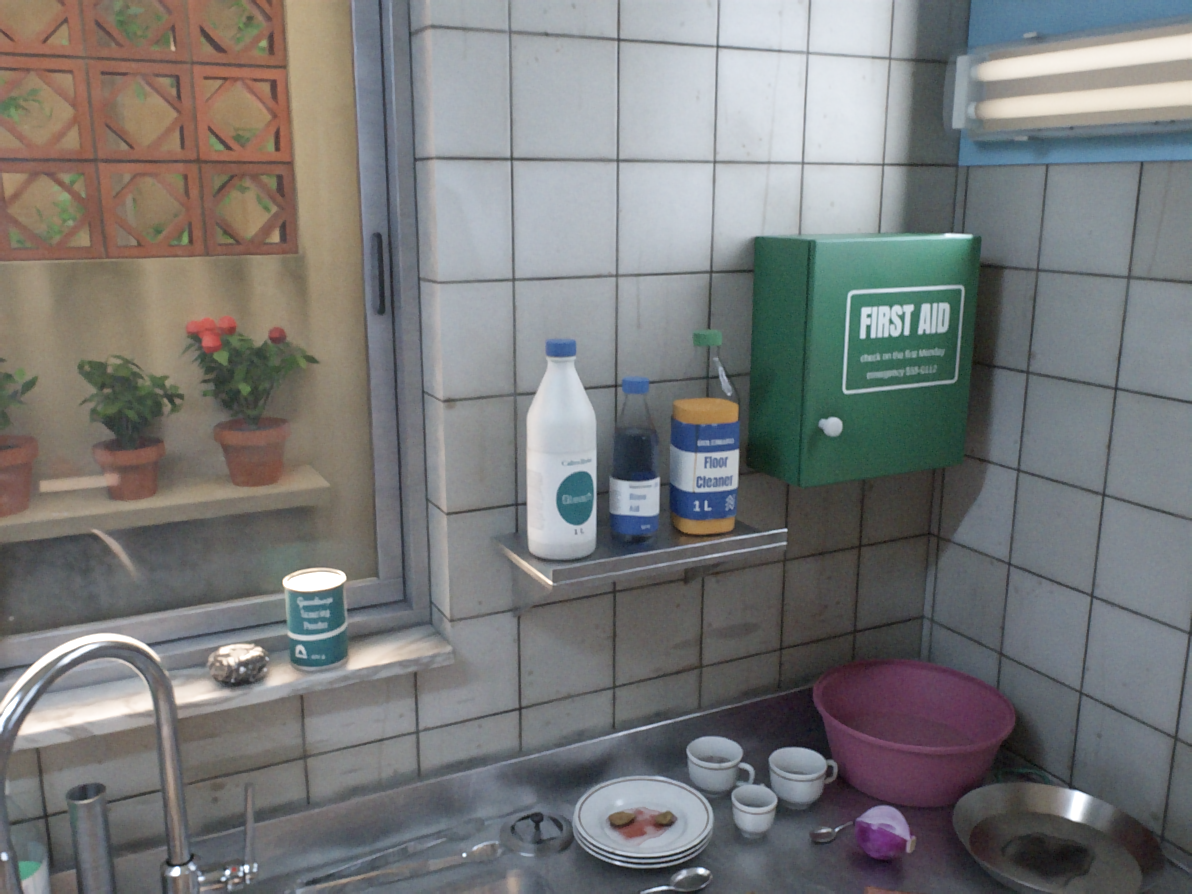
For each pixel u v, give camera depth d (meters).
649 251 1.457
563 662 1.533
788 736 1.733
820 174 1.557
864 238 1.446
